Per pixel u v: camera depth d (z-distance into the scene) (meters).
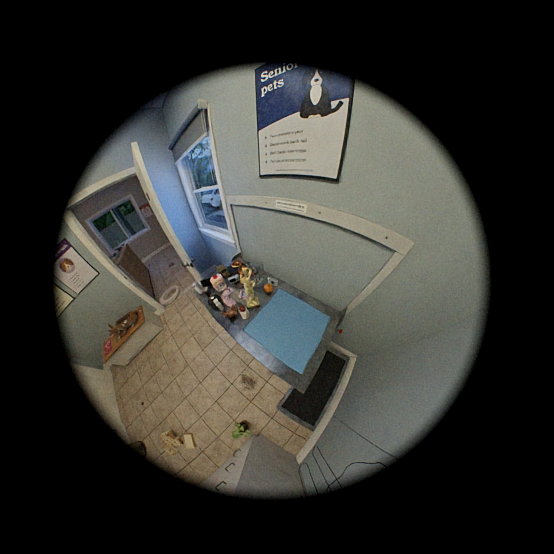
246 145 0.400
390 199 0.252
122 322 0.818
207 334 1.421
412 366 0.355
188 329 1.446
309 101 0.143
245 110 0.242
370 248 0.422
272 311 0.750
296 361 0.538
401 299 0.422
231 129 0.347
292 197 0.506
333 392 0.888
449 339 0.202
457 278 0.163
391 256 0.361
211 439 0.549
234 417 0.763
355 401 0.593
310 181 0.400
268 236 0.806
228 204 0.793
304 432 0.646
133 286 1.035
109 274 0.704
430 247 0.223
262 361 0.546
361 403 0.524
